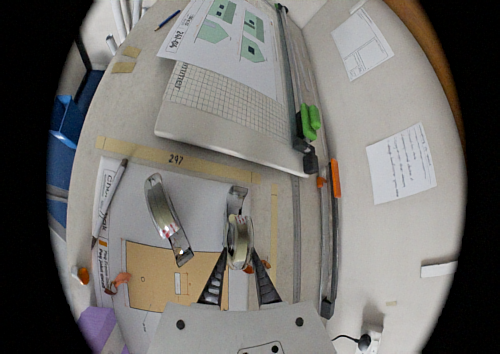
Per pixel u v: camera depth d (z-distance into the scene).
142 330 0.103
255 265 0.150
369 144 0.319
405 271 0.164
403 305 0.137
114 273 0.101
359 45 0.321
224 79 0.239
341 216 0.390
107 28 0.294
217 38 0.245
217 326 0.063
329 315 0.278
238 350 0.051
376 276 0.240
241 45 0.282
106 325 0.053
